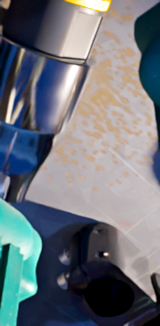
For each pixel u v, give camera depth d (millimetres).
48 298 327
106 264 266
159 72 60
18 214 97
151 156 278
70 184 285
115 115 265
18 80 198
